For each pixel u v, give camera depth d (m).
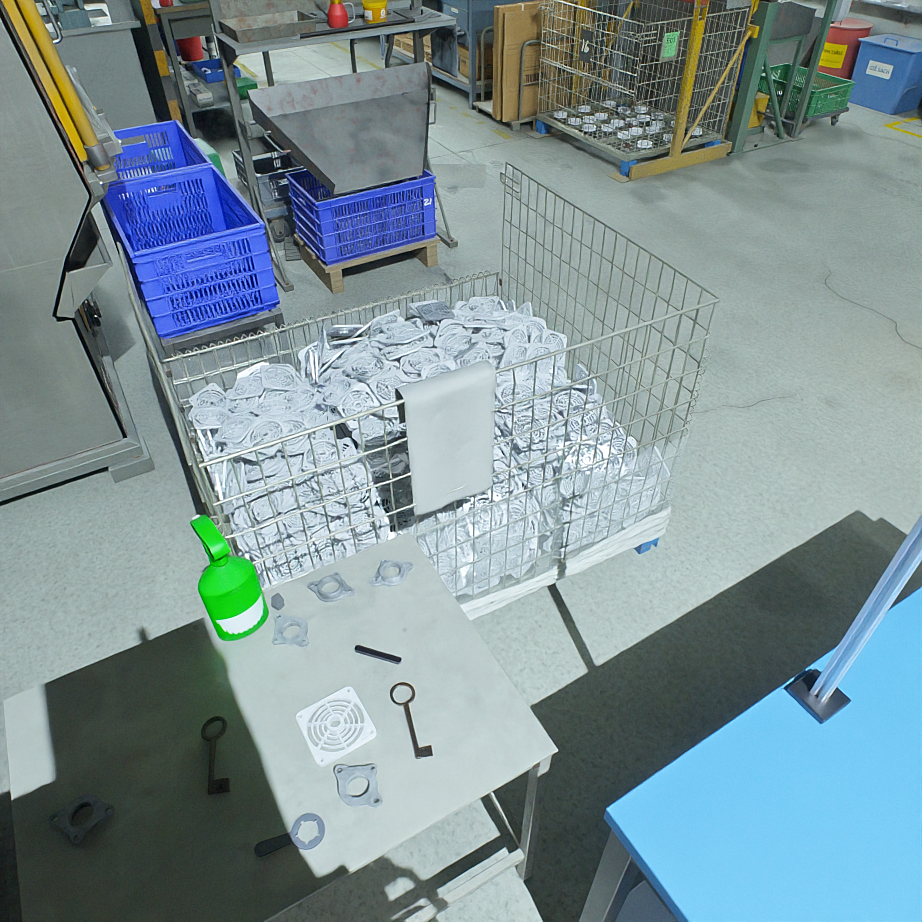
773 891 0.813
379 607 1.335
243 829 1.045
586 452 2.004
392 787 1.087
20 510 2.386
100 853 1.023
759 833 0.860
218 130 5.261
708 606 2.055
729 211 4.060
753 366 2.931
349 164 3.161
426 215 3.448
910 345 3.028
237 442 1.992
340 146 3.163
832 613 2.030
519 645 1.970
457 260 3.665
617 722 1.799
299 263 3.669
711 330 3.138
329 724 1.149
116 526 2.325
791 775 0.911
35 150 1.827
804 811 0.878
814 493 2.385
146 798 1.080
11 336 2.067
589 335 3.123
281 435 1.983
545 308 3.298
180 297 2.499
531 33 4.789
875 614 0.837
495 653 1.952
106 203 2.390
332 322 2.334
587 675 1.898
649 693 1.856
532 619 2.032
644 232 3.874
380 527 1.889
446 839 1.599
